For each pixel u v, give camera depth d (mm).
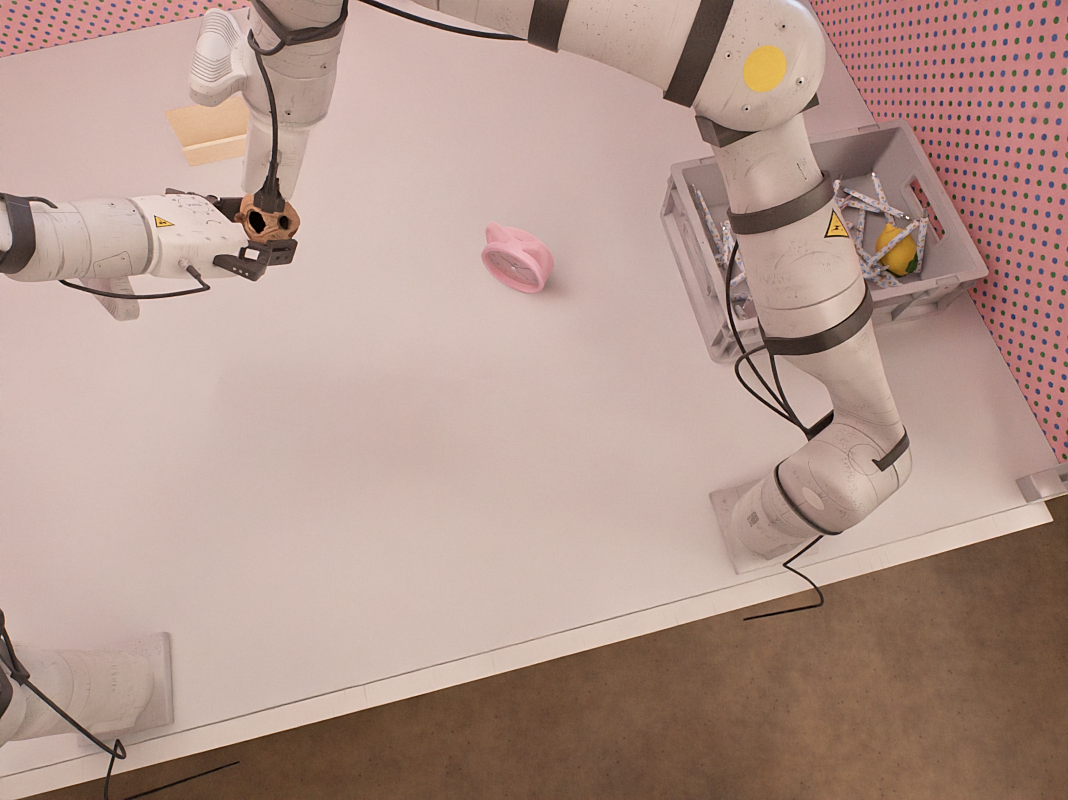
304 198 1205
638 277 1140
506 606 957
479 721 1628
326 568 978
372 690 923
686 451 1033
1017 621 1692
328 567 978
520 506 1006
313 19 489
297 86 555
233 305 1131
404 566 978
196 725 907
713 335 1076
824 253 555
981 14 966
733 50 453
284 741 1617
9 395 1079
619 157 1228
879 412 657
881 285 1097
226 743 901
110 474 1031
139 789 1583
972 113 1026
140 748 900
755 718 1623
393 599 962
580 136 1246
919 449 1030
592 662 1672
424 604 959
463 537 991
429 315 1120
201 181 1221
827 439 694
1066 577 1727
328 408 1064
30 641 946
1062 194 909
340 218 1189
